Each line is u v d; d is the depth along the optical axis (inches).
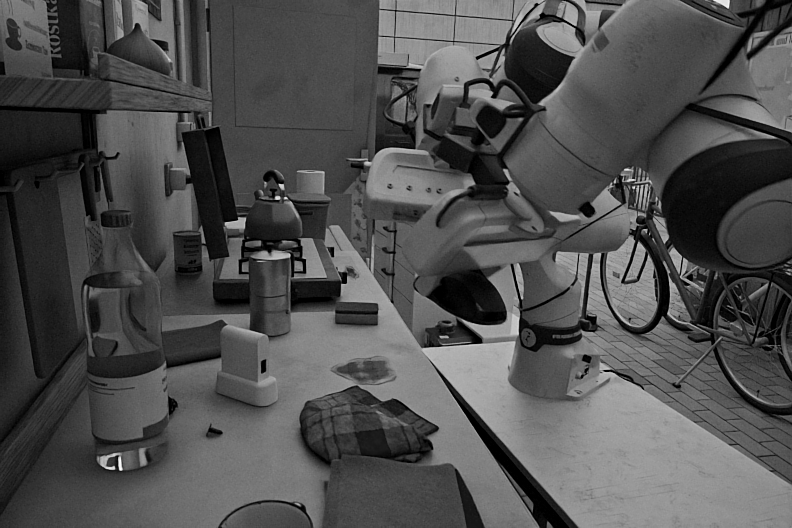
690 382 125.50
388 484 28.06
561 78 26.61
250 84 131.83
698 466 37.31
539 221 21.39
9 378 29.16
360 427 31.34
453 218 18.52
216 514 26.48
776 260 15.59
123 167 52.92
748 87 17.33
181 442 32.07
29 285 25.77
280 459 30.90
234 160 134.69
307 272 58.06
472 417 43.84
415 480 28.46
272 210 64.95
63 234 30.31
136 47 27.43
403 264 105.00
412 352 45.85
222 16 126.97
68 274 30.73
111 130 48.92
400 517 25.75
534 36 26.79
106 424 28.51
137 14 35.19
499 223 19.49
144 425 29.04
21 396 30.56
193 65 128.87
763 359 140.07
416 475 28.85
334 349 45.76
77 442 31.63
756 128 15.24
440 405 37.53
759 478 36.30
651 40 15.99
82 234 40.95
